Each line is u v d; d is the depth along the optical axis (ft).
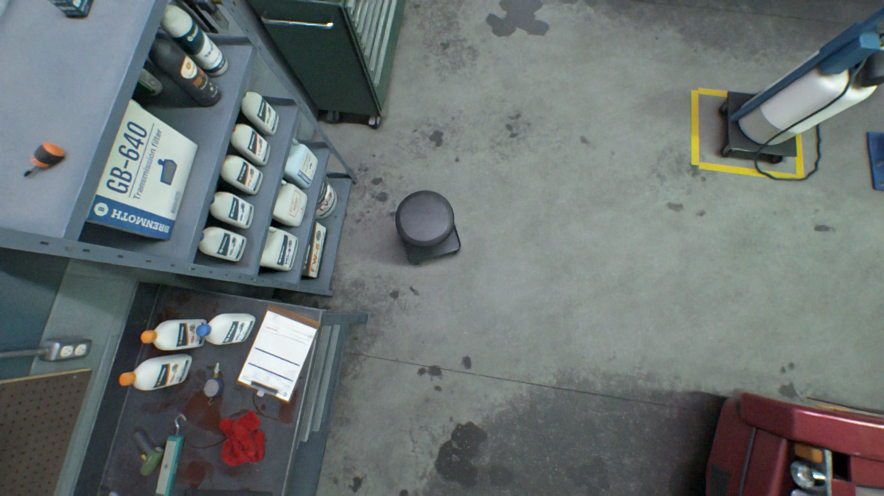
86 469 3.698
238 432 3.719
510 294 6.997
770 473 4.521
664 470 6.223
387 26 6.726
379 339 6.915
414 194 6.094
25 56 2.456
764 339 6.618
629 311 6.833
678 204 7.246
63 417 3.349
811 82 5.608
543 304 6.930
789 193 7.200
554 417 6.486
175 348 3.745
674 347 6.658
